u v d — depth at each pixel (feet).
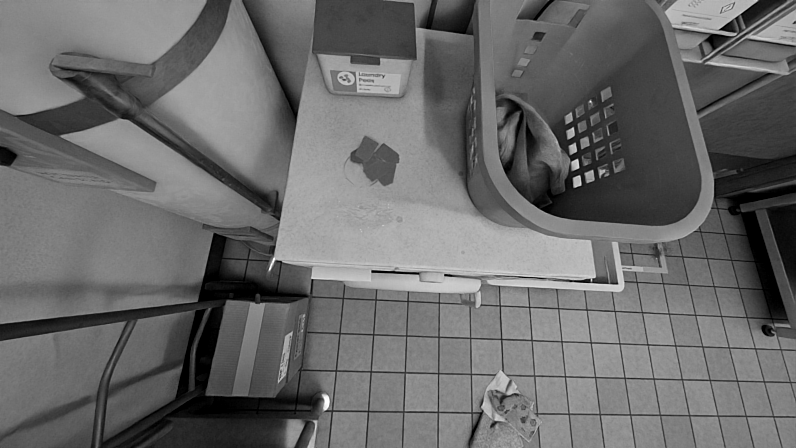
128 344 2.558
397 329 4.006
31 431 1.854
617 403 4.053
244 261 4.033
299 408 3.629
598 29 1.414
